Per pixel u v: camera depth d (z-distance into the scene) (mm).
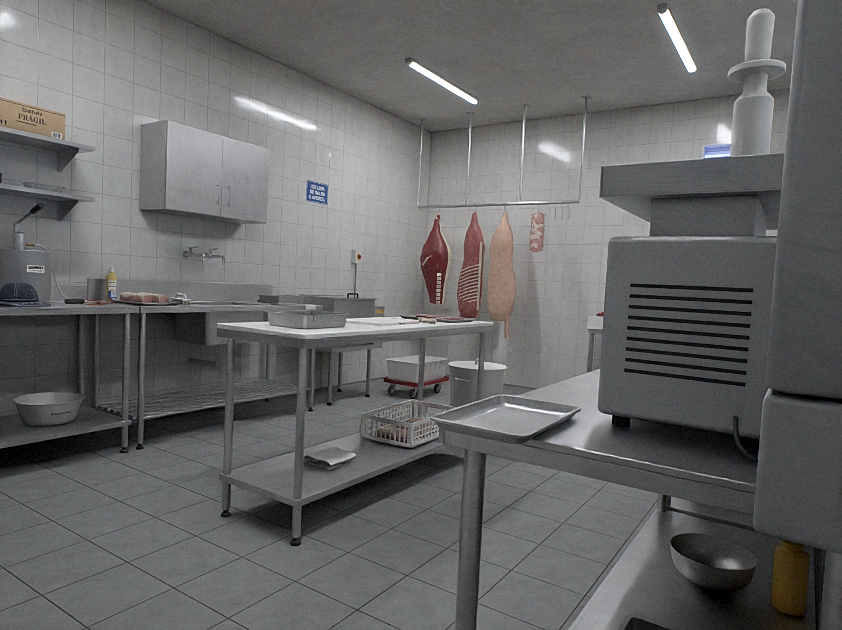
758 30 947
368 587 2144
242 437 4021
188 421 4376
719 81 5034
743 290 884
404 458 3070
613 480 832
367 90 5733
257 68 4919
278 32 4475
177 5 4109
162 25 4195
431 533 2632
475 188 6854
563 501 3113
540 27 4162
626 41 4324
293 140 5312
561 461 875
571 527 2778
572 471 865
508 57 4733
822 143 263
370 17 4139
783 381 273
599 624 1633
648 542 2187
